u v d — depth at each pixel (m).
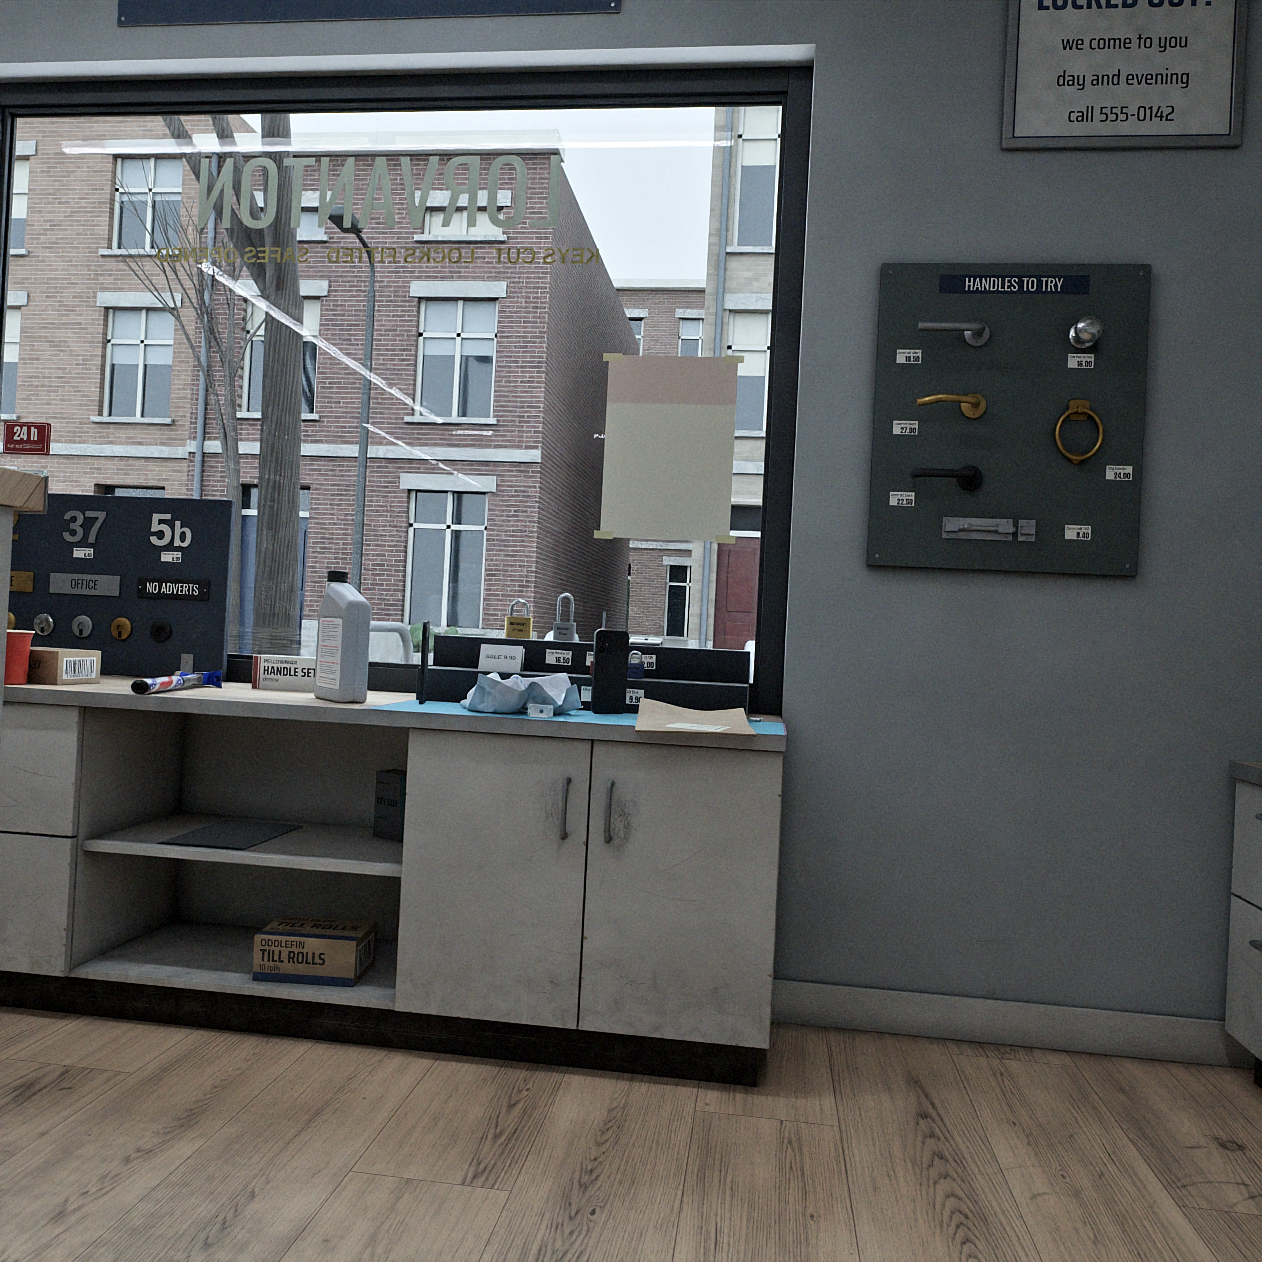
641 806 1.872
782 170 2.343
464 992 1.910
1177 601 2.126
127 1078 1.794
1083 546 2.131
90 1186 1.456
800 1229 1.439
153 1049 1.917
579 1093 1.825
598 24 2.303
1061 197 2.168
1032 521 2.143
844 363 2.221
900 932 2.188
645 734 1.859
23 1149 1.545
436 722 1.910
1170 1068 2.071
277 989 1.979
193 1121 1.655
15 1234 1.337
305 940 2.014
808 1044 2.100
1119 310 2.129
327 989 1.992
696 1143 1.667
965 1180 1.594
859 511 2.212
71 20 2.471
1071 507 2.135
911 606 2.195
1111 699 2.140
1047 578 2.160
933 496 2.171
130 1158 1.535
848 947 2.202
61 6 2.475
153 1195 1.441
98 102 2.551
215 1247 1.331
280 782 2.360
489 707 1.957
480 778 1.912
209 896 2.378
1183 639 2.124
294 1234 1.367
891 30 2.219
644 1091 1.846
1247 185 2.121
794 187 2.326
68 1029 1.988
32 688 2.017
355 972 2.016
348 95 2.467
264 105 2.508
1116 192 2.154
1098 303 2.134
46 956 2.020
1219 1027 2.094
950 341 2.172
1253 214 2.118
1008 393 2.155
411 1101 1.762
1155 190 2.144
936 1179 1.593
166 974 2.029
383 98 2.459
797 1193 1.532
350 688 2.042
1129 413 2.123
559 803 1.892
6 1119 1.631
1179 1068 2.073
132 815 2.206
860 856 2.201
